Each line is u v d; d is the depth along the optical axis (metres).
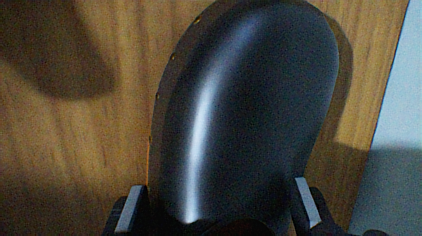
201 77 0.171
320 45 0.186
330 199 0.322
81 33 0.183
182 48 0.188
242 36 0.170
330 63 0.194
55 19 0.176
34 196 0.215
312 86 0.189
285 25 0.174
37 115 0.194
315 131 0.204
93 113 0.205
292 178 0.186
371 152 0.331
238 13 0.173
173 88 0.181
